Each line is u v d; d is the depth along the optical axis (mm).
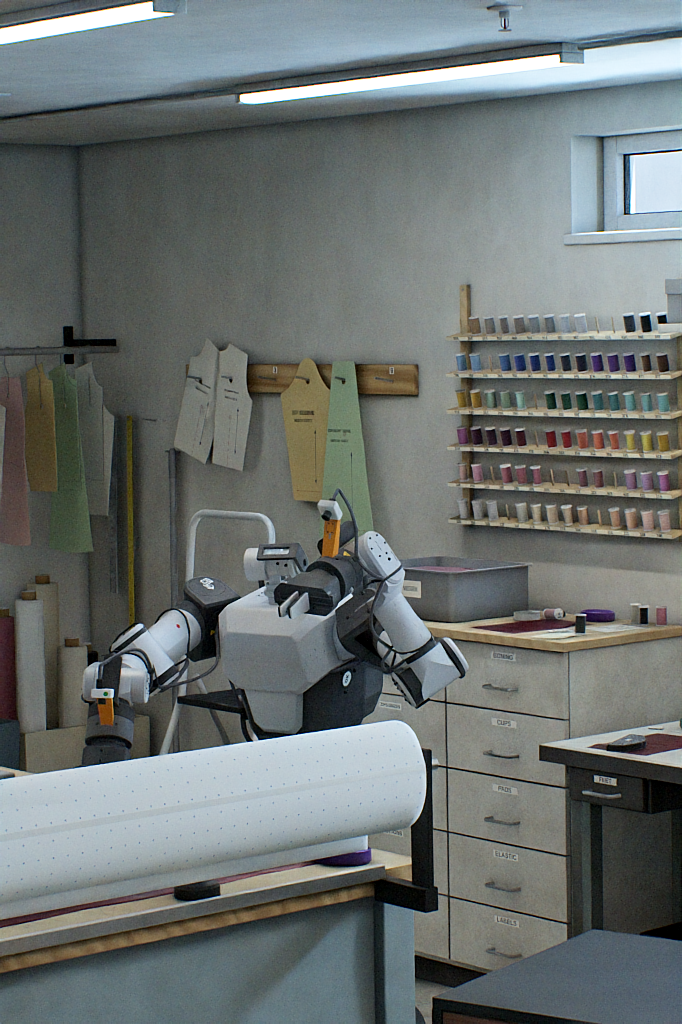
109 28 5379
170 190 8512
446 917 6964
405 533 7721
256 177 8162
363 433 7841
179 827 3849
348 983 4368
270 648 5148
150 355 8653
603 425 7068
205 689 7805
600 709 6652
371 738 4125
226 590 5336
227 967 4198
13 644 8625
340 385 7825
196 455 8421
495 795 6786
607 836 6690
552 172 7159
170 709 8689
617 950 4339
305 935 4302
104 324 8846
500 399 7275
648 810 6202
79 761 8553
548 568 7266
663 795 6222
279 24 5363
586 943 4391
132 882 3981
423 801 4171
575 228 7124
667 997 4034
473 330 7346
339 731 4118
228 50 5860
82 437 8704
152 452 8678
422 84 6802
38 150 8802
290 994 4286
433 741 6961
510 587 7121
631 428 6989
